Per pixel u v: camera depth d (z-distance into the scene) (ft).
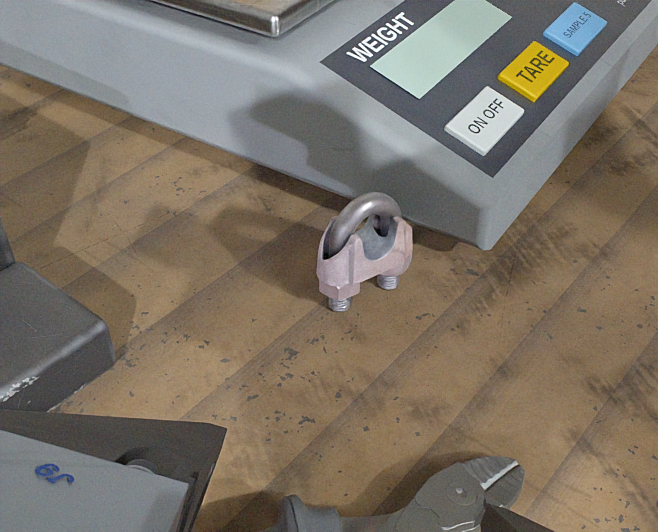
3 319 1.070
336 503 0.980
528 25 1.474
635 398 1.090
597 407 1.080
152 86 1.441
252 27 1.258
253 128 1.360
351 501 0.982
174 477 0.372
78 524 0.304
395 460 1.023
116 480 0.335
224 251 1.316
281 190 1.432
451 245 1.320
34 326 1.061
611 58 1.483
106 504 0.319
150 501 0.329
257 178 1.459
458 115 1.260
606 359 1.140
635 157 1.493
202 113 1.409
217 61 1.317
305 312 1.214
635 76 1.704
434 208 1.240
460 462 1.020
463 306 1.219
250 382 1.117
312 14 1.373
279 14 1.234
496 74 1.364
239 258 1.303
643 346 1.157
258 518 0.967
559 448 1.034
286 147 1.342
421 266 1.285
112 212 1.392
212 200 1.414
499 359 1.143
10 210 1.400
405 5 1.415
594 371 1.125
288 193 1.426
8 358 1.021
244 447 1.040
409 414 1.075
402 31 1.368
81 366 1.065
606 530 0.950
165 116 1.468
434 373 1.125
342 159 1.288
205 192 1.430
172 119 1.462
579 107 1.381
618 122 1.578
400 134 1.220
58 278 1.274
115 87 1.500
